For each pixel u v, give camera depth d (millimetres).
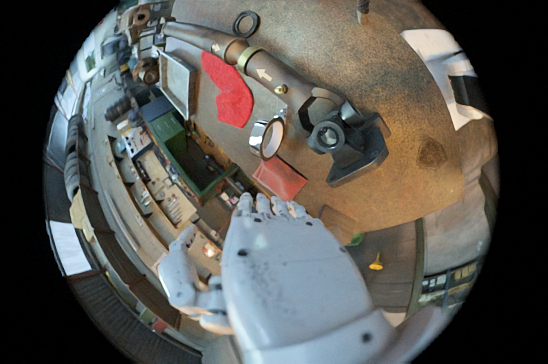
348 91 168
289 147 324
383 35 63
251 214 99
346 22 81
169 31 118
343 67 144
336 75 161
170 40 237
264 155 267
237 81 264
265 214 112
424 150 124
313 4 77
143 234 1306
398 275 507
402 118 131
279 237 69
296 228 84
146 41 1161
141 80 373
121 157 1391
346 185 291
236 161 511
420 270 392
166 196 1731
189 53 263
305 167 335
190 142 2300
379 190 238
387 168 200
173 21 107
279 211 127
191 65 298
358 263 968
